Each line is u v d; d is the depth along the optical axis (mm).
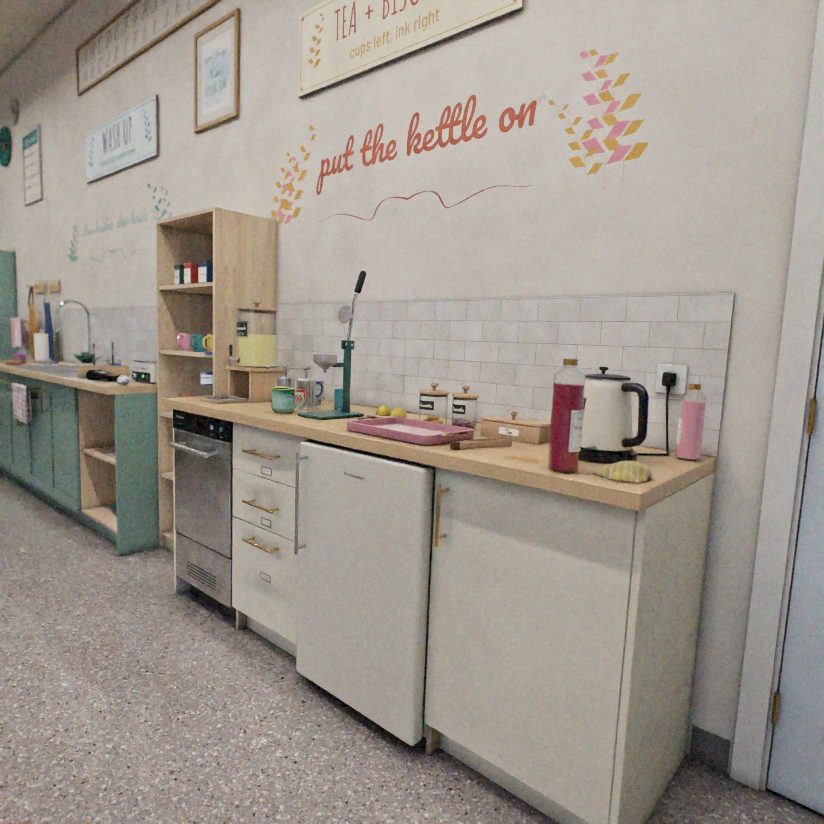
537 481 1312
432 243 2229
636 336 1726
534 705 1401
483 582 1480
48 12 4551
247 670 2052
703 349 1606
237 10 2955
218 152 3185
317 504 1847
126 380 3004
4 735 1676
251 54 2927
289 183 2787
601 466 1407
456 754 1655
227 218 2669
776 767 1562
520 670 1422
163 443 3152
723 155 1551
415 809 1470
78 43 4370
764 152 1488
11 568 2839
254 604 2204
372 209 2431
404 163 2298
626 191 1727
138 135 3766
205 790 1503
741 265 1539
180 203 3498
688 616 1555
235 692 1923
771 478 1511
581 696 1317
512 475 1355
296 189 2756
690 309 1622
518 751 1441
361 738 1725
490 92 2016
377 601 1690
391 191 2353
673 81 1622
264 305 2870
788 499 1489
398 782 1558
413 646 1604
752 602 1559
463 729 1555
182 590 2659
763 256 1504
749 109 1504
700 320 1607
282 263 2865
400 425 1922
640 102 1684
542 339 1934
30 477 4002
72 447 3413
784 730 1543
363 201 2463
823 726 1484
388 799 1498
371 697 1734
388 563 1649
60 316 4996
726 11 1525
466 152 2098
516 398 2015
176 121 3469
